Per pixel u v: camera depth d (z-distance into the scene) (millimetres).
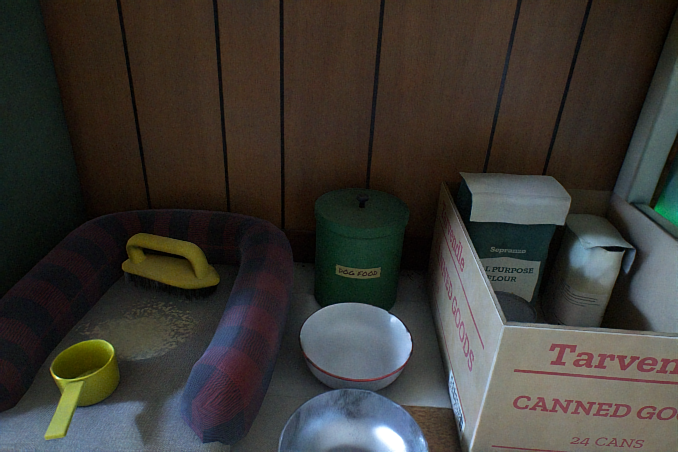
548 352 436
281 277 647
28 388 530
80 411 505
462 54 714
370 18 698
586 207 755
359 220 692
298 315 749
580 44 699
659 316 614
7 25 644
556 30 692
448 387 615
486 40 703
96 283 679
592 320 695
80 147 816
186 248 670
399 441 525
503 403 468
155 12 709
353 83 742
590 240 658
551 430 481
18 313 550
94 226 715
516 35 698
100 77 759
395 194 827
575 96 734
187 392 482
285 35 715
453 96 744
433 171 803
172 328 643
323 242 718
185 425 492
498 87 734
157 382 547
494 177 682
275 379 625
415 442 503
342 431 544
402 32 704
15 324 538
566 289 699
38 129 722
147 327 636
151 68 748
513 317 589
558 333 425
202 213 792
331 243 704
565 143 769
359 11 694
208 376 480
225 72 745
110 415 501
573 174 793
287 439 497
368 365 653
